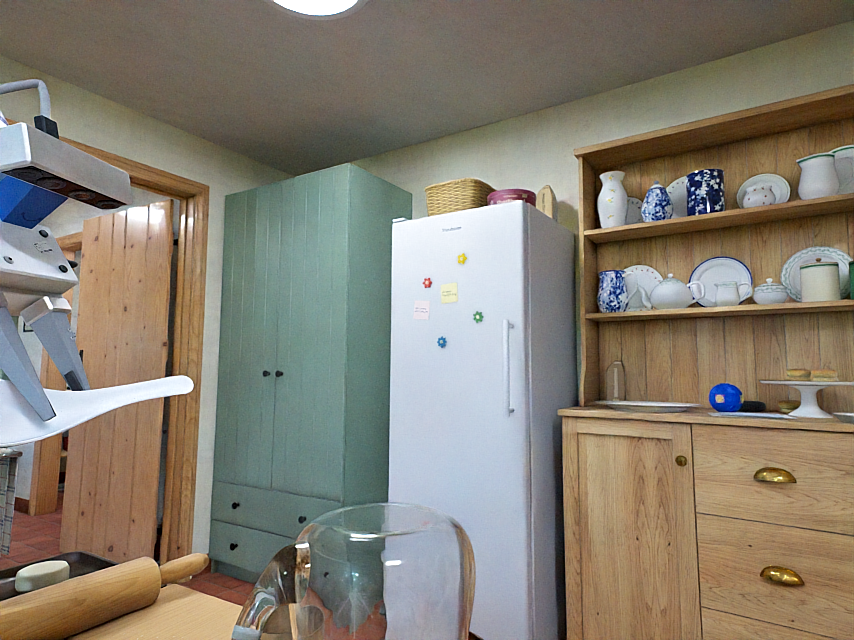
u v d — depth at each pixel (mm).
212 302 2981
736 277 2085
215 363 2980
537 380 2016
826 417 1740
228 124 2806
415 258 2213
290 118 2729
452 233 2124
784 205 1878
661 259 2246
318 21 1981
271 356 2741
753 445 1655
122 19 1996
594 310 2332
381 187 2762
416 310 2188
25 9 1960
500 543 1911
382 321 2720
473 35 2052
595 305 2348
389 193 2818
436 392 2105
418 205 2974
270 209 2835
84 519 3115
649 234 2235
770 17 1964
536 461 1972
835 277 1822
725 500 1684
